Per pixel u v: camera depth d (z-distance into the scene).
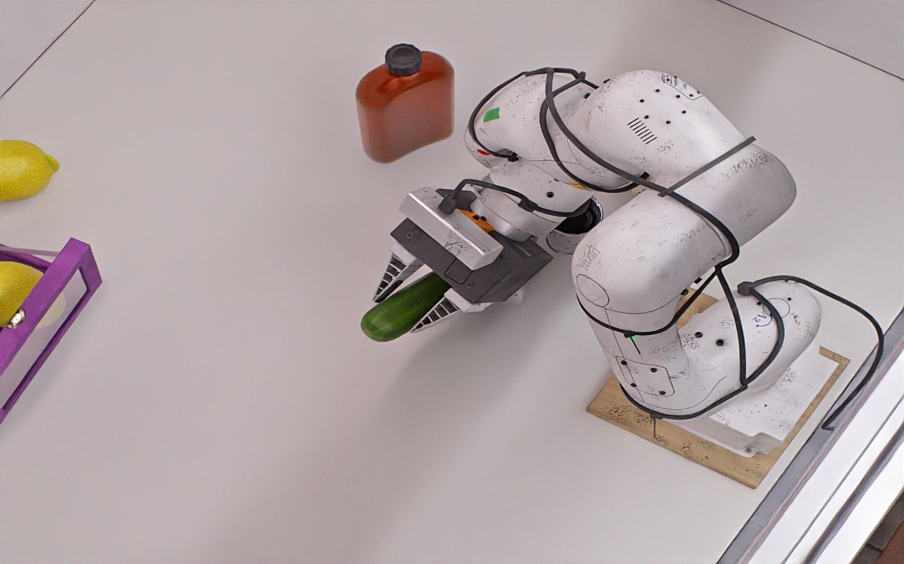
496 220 1.388
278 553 1.544
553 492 1.561
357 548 1.546
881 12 1.588
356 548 1.546
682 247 1.127
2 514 1.555
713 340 1.293
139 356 1.602
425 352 1.603
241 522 1.553
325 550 1.545
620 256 1.123
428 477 1.566
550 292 1.621
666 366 1.213
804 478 0.756
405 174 1.659
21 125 1.677
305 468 1.569
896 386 0.761
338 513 1.556
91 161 1.664
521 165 1.357
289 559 1.543
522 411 1.585
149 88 1.689
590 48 1.702
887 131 1.674
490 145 1.317
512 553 1.544
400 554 1.544
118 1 1.720
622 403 1.569
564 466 1.569
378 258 1.632
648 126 1.133
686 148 1.132
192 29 1.709
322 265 1.630
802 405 1.491
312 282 1.625
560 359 1.601
